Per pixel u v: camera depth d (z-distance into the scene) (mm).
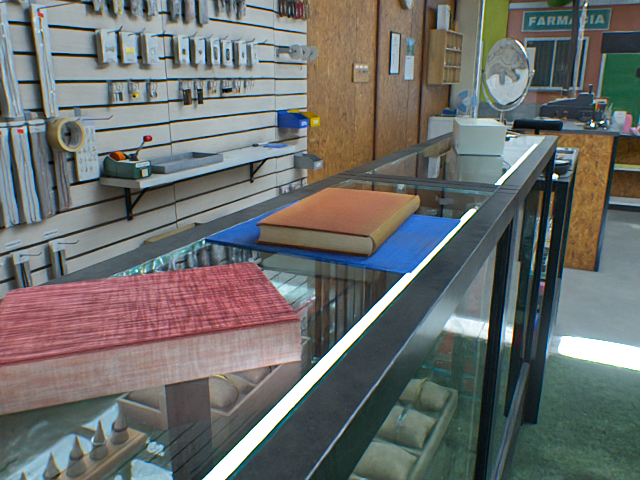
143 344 345
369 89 4061
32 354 330
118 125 1914
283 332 375
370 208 707
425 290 515
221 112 2429
